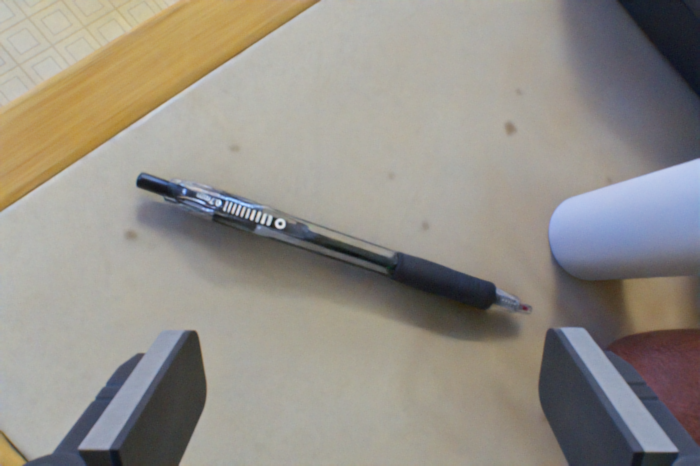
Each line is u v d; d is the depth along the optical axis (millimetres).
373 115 181
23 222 150
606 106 205
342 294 169
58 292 149
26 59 930
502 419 174
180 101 166
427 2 193
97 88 162
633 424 77
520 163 192
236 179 166
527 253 186
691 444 78
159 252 158
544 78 200
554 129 198
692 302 200
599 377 88
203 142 166
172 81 167
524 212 188
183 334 105
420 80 188
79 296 150
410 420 167
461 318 177
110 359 150
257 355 159
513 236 186
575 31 208
